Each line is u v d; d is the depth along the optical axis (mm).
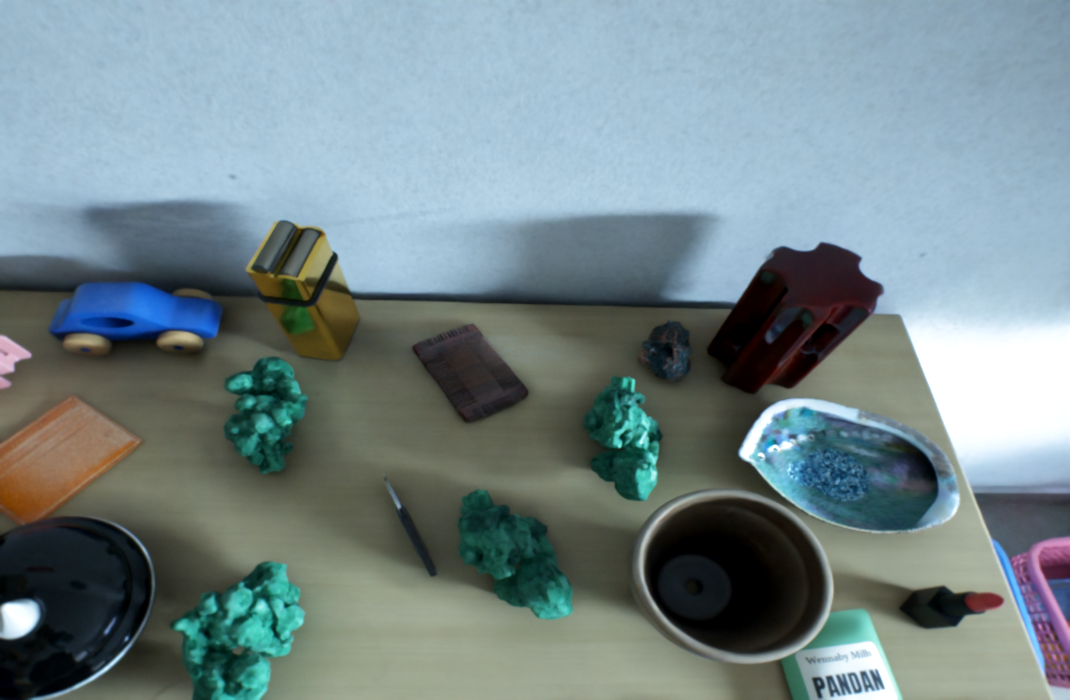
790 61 371
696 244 536
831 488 499
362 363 549
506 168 453
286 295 454
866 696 404
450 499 483
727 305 627
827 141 428
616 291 603
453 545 463
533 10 341
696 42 359
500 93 393
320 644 419
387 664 414
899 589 461
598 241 532
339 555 454
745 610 424
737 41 359
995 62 370
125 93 390
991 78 380
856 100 397
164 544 451
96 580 382
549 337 576
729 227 515
